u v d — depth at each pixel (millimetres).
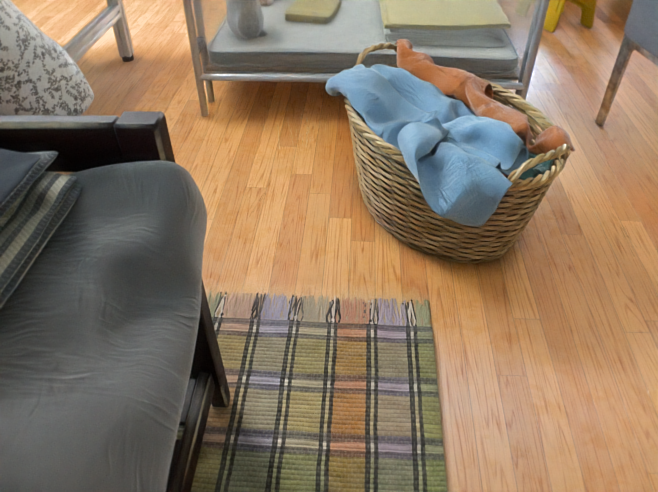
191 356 504
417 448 872
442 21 1467
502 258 1217
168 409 452
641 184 1435
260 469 844
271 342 1032
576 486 826
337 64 1595
